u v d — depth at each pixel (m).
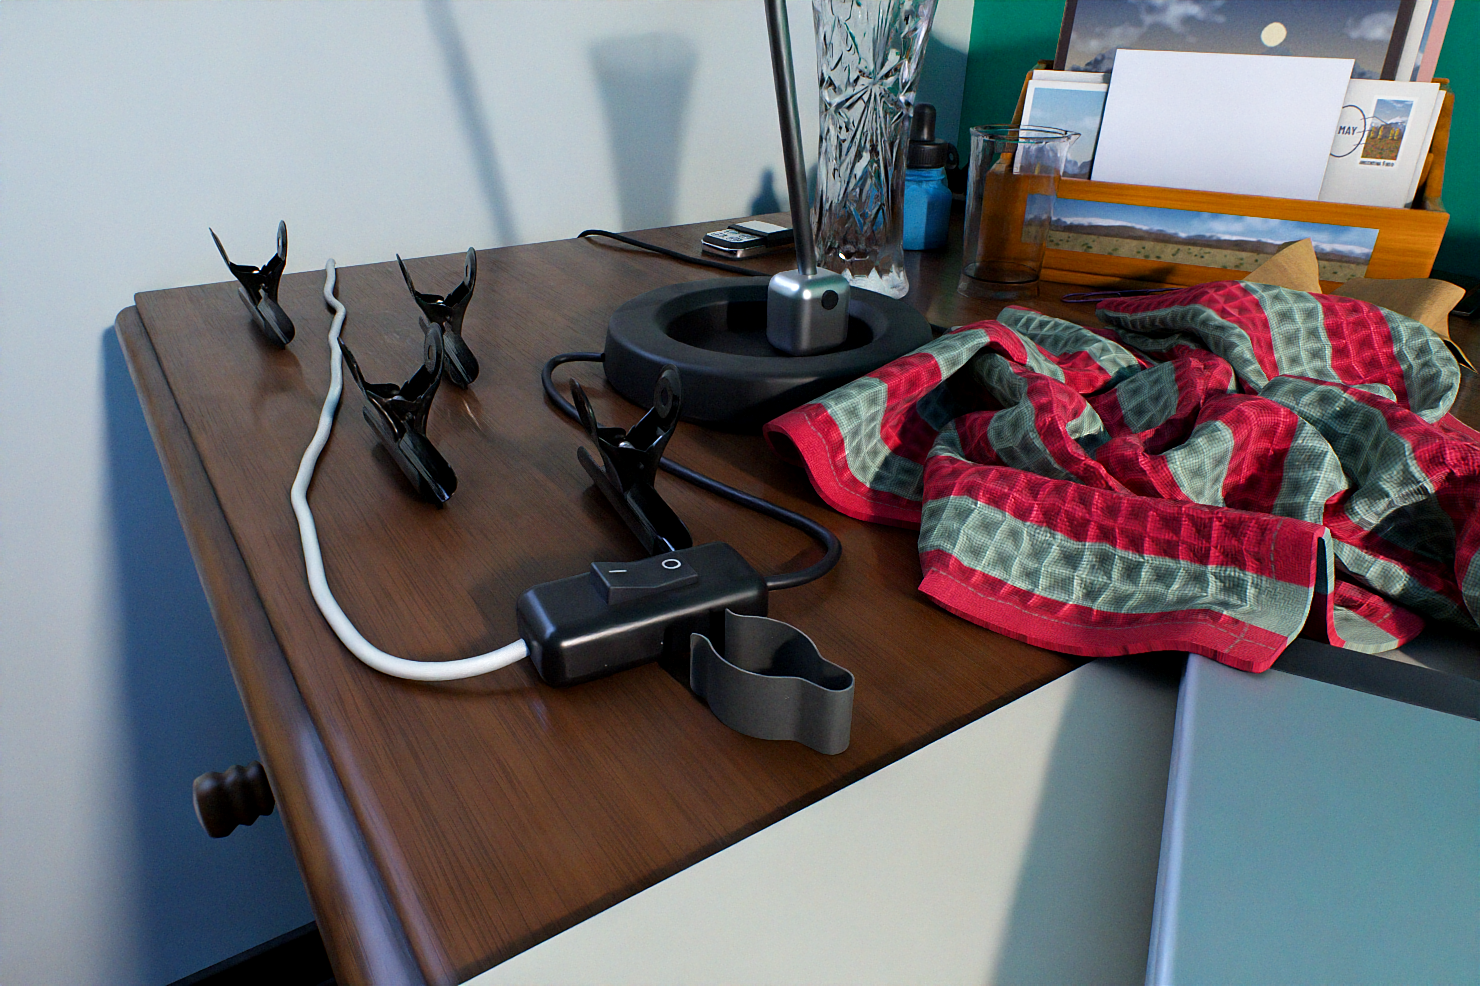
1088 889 0.197
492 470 0.365
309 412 0.410
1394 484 0.270
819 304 0.447
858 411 0.334
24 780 0.745
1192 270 0.573
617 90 0.787
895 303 0.477
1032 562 0.289
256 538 0.318
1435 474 0.266
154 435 0.424
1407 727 0.217
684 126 0.832
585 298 0.562
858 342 0.478
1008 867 0.201
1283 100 0.557
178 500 0.371
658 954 0.182
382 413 0.341
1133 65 0.584
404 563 0.306
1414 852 0.185
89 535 0.702
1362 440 0.290
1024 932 0.187
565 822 0.214
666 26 0.788
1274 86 0.557
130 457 0.696
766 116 0.872
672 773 0.227
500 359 0.471
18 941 0.793
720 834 0.211
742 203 0.895
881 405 0.339
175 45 0.616
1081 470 0.294
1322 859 0.183
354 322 0.516
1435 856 0.184
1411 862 0.183
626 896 0.197
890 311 0.465
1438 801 0.197
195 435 0.390
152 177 0.637
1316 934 0.169
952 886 0.197
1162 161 0.589
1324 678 0.231
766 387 0.390
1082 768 0.227
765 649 0.254
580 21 0.749
